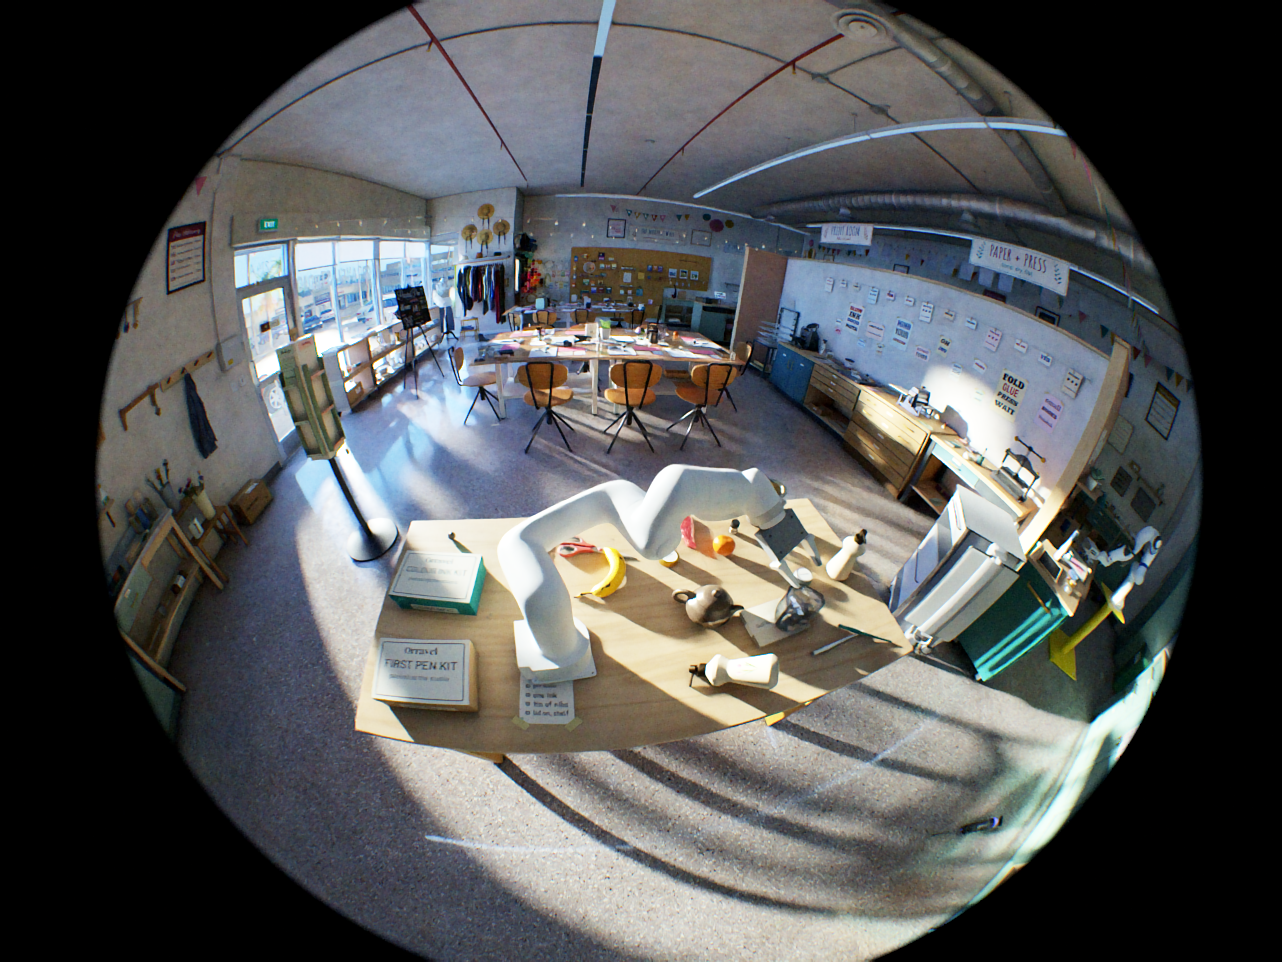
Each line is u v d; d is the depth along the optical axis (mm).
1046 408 1318
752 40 586
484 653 585
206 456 1055
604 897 445
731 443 3190
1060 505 957
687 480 481
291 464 2269
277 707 646
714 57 884
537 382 2389
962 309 1949
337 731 740
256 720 498
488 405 3520
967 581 1007
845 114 1241
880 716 1094
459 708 453
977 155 773
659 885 510
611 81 1338
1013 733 697
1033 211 774
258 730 462
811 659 626
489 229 5326
